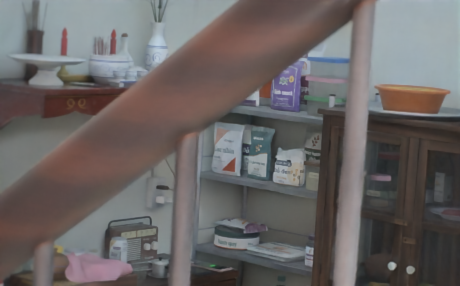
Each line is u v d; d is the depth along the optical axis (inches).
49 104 173.98
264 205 229.00
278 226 227.42
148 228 206.88
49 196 35.13
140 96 32.83
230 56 31.00
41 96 173.52
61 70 187.59
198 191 218.75
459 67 203.59
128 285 188.76
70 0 193.25
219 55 31.15
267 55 30.69
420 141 187.76
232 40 30.85
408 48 208.98
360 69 29.64
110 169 33.98
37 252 36.60
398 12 209.66
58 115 175.50
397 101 192.57
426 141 187.15
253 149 214.21
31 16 187.85
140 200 210.87
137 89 33.02
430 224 187.78
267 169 213.45
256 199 230.00
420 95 191.41
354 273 30.38
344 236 30.19
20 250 36.69
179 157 33.12
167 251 217.66
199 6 215.53
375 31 212.56
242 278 233.17
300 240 224.72
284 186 209.01
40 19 189.24
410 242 189.23
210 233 225.71
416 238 189.28
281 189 208.08
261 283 230.60
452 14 203.70
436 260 188.12
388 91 192.84
